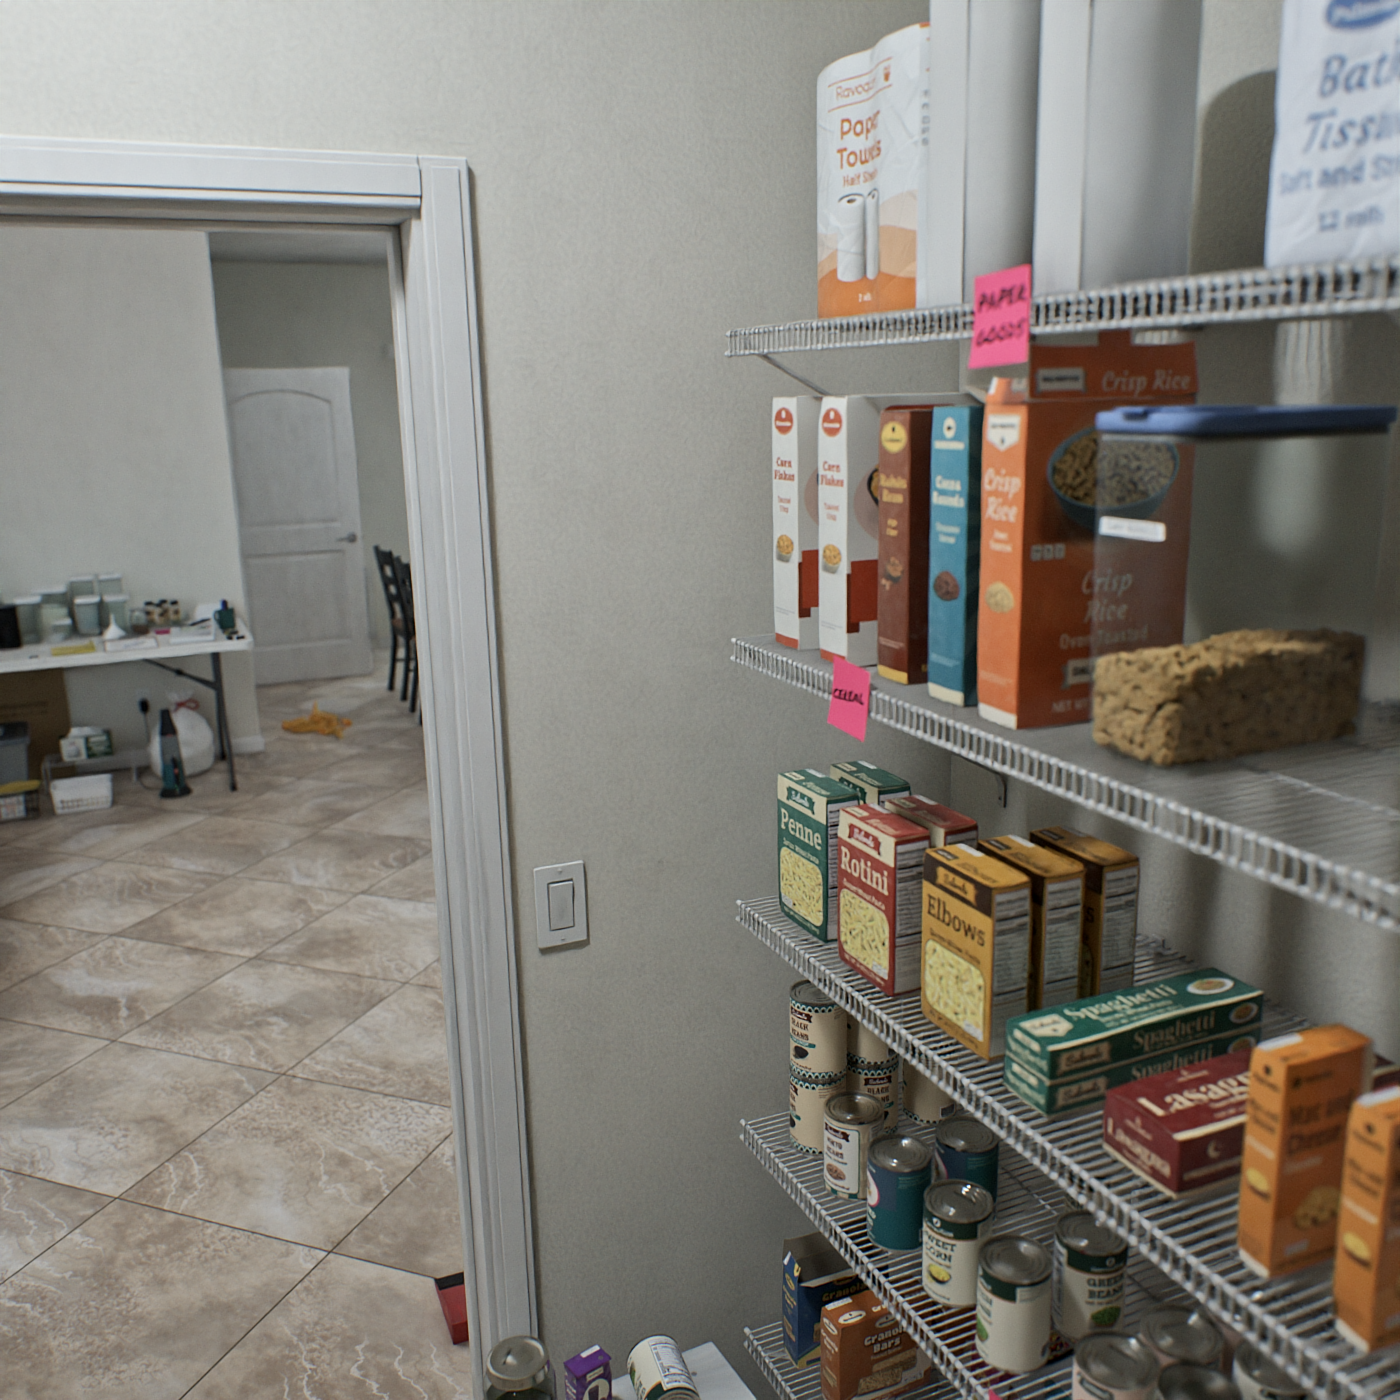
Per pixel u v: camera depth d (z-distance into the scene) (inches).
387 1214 119.54
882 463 54.35
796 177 66.82
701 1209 77.46
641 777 70.11
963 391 72.95
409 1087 141.36
